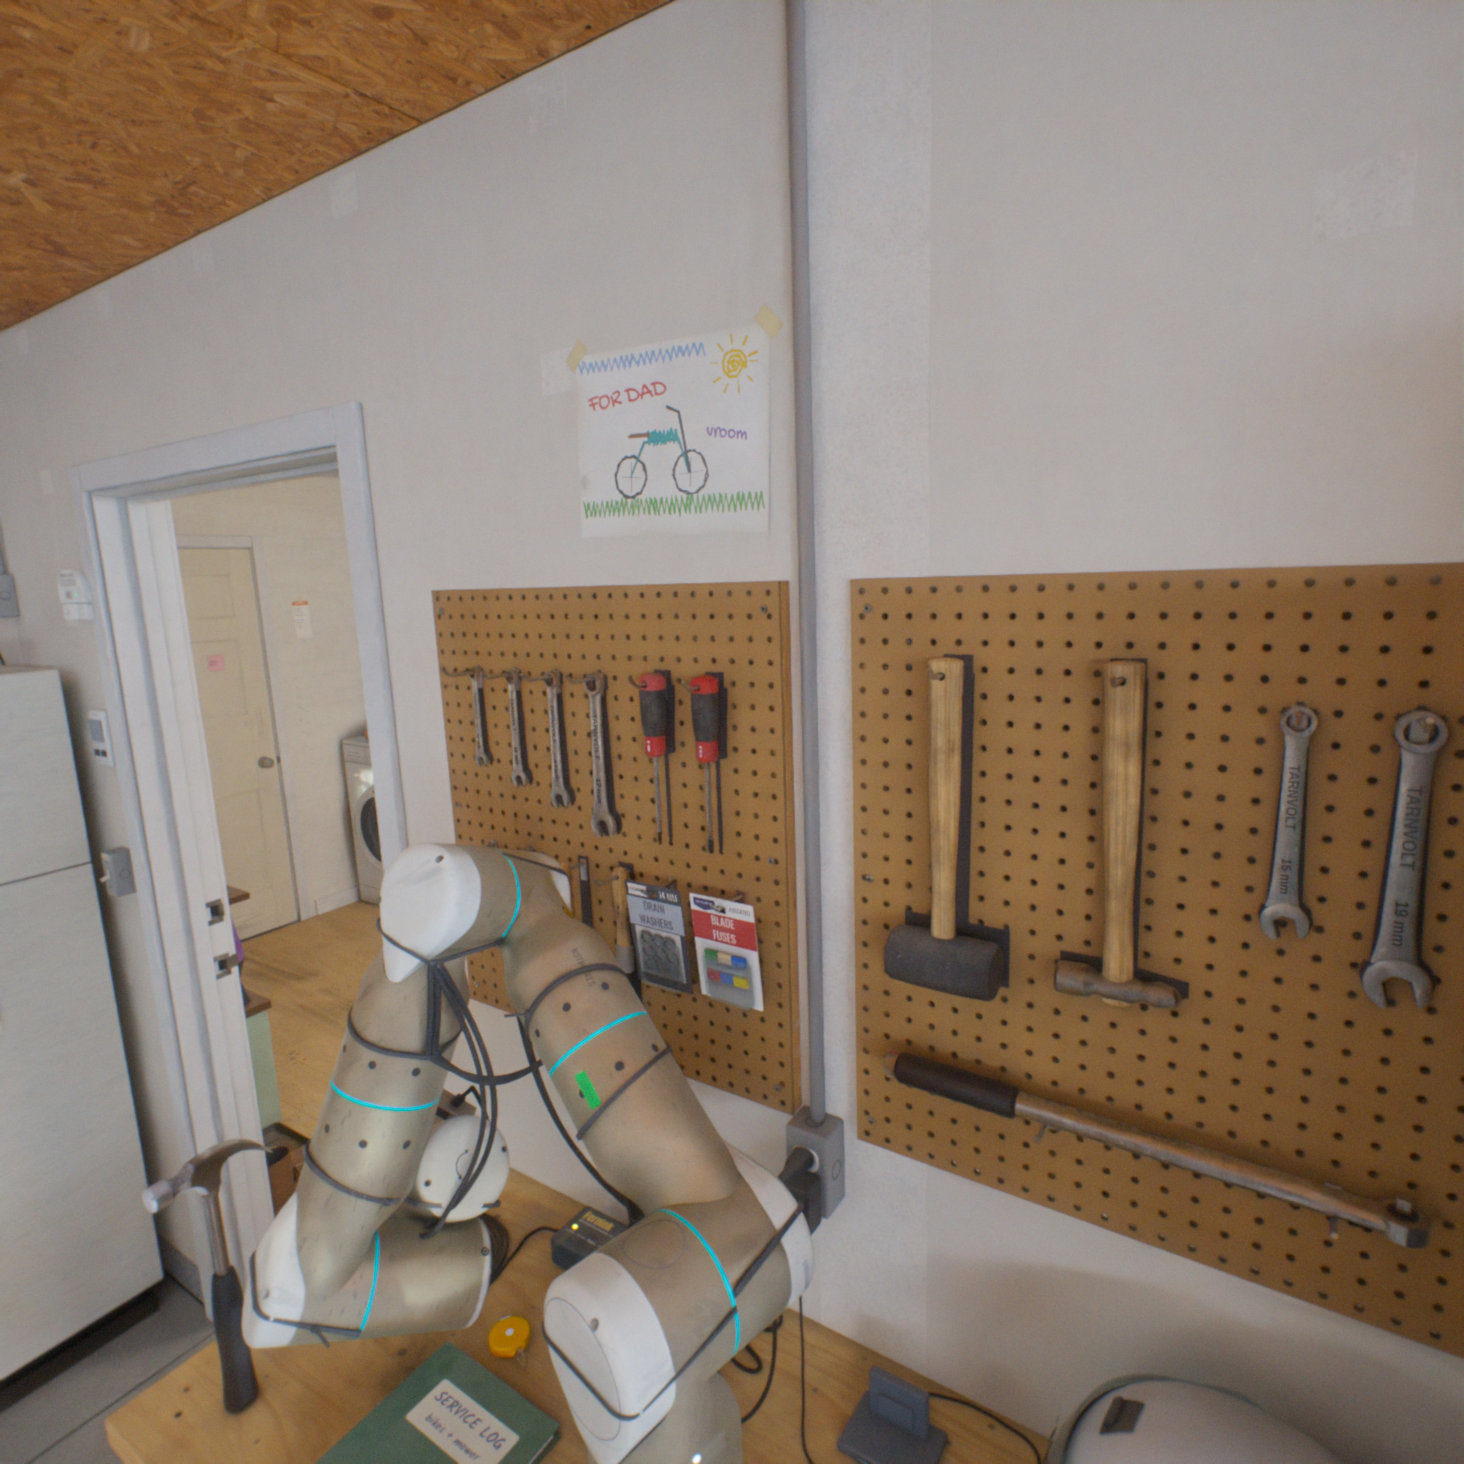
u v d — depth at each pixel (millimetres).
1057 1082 851
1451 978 663
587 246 1028
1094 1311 896
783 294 900
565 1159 1337
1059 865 815
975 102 769
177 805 2024
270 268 1377
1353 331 651
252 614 4538
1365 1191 719
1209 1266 799
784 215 885
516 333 1113
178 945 2058
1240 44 660
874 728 897
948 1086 866
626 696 1078
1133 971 793
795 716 977
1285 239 664
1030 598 789
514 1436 953
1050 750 802
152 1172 2321
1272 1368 808
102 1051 2106
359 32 949
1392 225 629
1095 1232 882
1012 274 776
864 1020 963
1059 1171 865
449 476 1227
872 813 915
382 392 1277
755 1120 1110
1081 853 802
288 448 1403
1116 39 703
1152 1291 859
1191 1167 752
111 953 2225
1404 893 658
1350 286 648
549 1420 971
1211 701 722
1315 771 690
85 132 1134
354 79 1036
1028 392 785
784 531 946
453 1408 982
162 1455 965
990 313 791
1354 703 668
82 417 1820
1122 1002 774
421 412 1237
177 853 2043
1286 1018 730
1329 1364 780
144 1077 2239
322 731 4904
